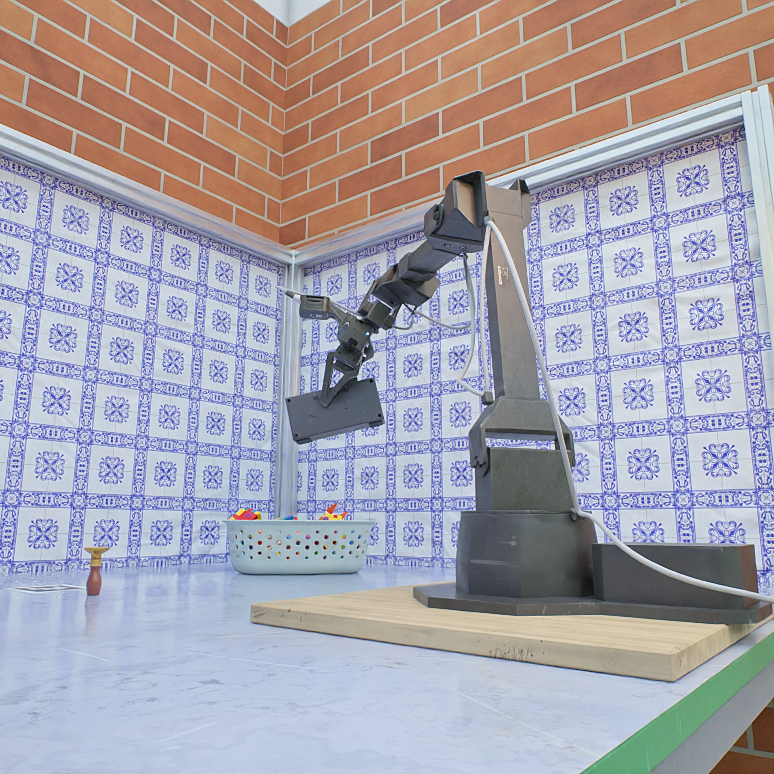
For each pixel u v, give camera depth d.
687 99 1.260
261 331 1.638
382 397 1.493
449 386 1.385
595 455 1.168
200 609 0.676
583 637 0.419
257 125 1.921
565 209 1.282
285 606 0.570
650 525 1.091
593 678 0.381
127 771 0.235
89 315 1.292
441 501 1.352
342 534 1.146
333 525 1.139
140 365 1.366
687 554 0.502
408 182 1.662
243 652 0.455
